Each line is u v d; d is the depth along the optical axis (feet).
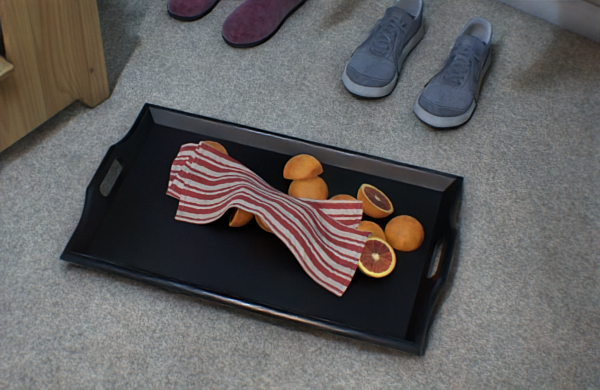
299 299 5.647
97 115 6.648
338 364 5.419
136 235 5.938
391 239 5.877
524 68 6.989
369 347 5.491
